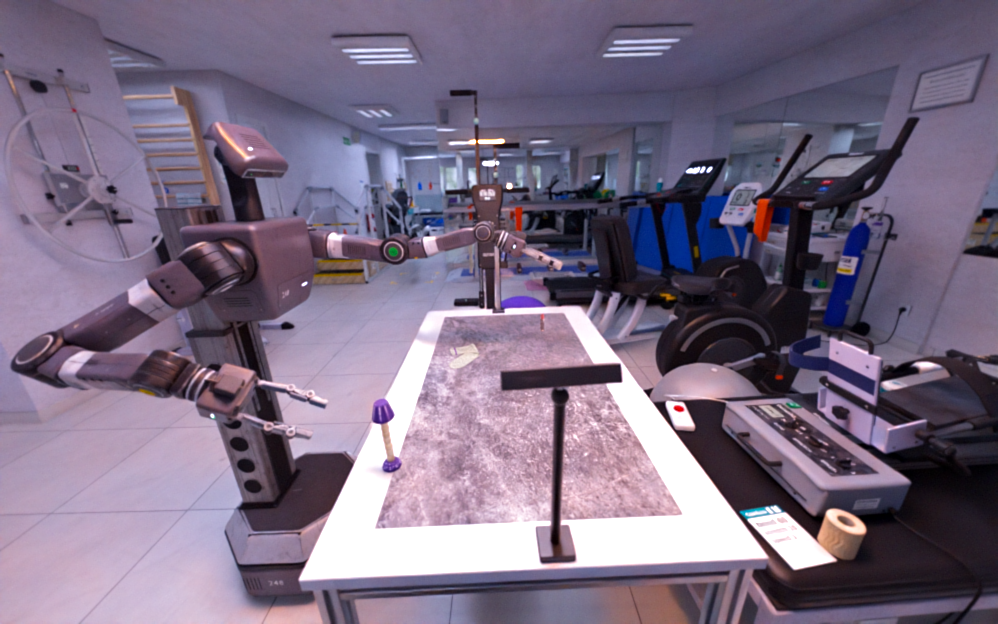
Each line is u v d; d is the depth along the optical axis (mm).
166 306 809
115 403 2434
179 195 4032
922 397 1018
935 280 2649
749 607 1174
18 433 2152
